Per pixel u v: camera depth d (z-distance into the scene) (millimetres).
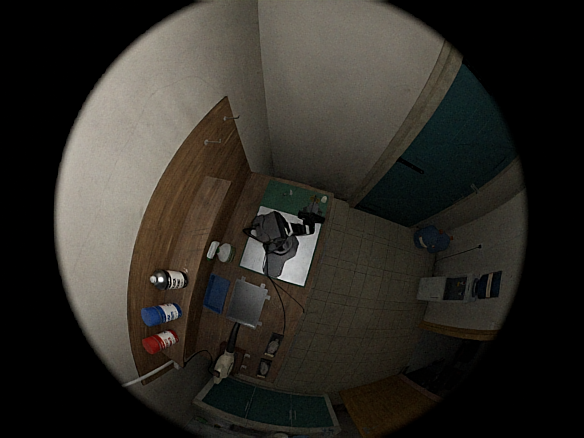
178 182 464
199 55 237
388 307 1567
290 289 895
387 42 248
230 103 582
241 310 841
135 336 227
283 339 791
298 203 1054
